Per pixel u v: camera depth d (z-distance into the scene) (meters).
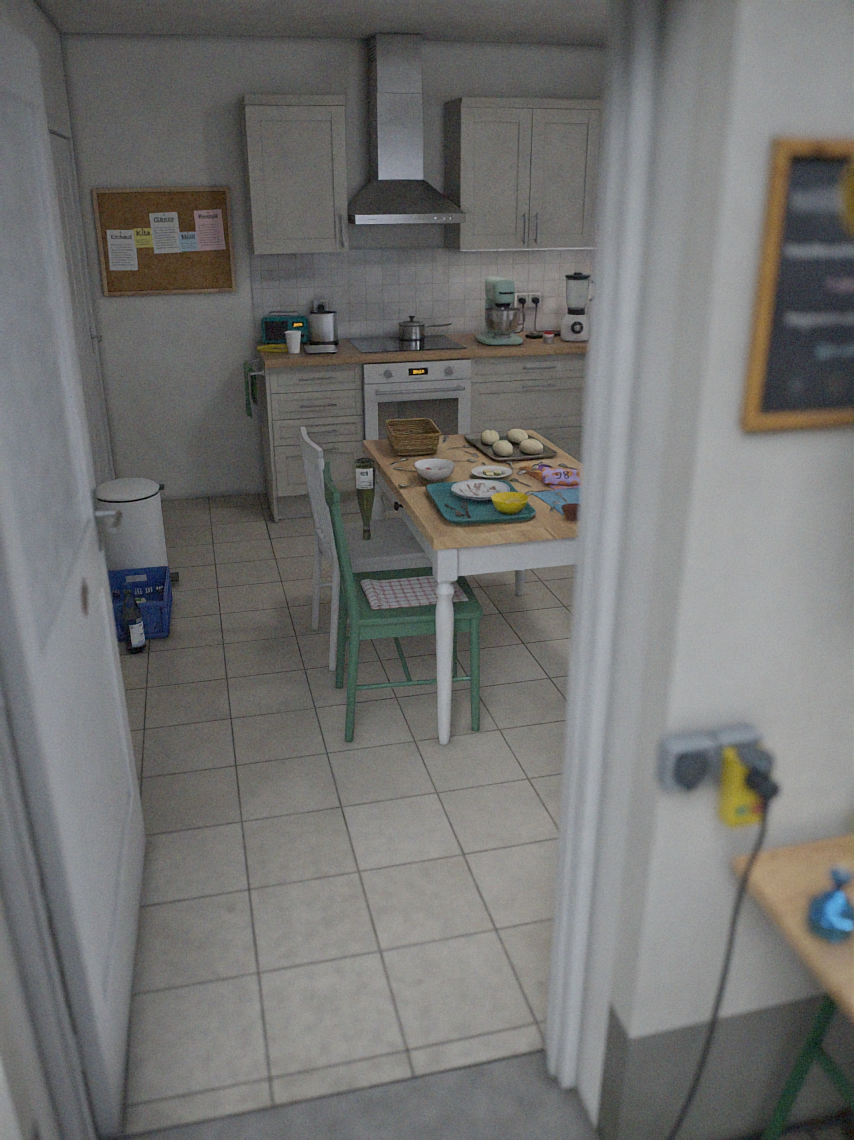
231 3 3.962
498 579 4.472
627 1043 1.649
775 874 1.441
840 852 1.487
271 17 4.307
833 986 1.249
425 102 5.158
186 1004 2.149
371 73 4.969
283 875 2.560
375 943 2.326
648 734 1.455
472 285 5.587
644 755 1.476
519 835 2.712
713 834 1.497
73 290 4.375
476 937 2.343
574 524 2.936
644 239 1.310
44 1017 1.558
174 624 4.033
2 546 1.363
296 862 2.609
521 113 4.983
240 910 2.434
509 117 4.976
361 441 5.185
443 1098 1.921
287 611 4.150
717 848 1.511
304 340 5.311
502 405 5.311
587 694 1.603
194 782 2.962
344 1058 2.014
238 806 2.846
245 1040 2.057
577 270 5.703
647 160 1.270
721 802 1.401
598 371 1.407
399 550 3.577
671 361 1.274
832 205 1.147
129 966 2.177
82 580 2.001
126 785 2.490
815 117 1.104
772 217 1.123
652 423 1.345
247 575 4.535
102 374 5.284
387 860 2.615
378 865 2.596
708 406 1.212
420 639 3.888
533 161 5.090
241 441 5.613
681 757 1.369
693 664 1.361
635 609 1.459
